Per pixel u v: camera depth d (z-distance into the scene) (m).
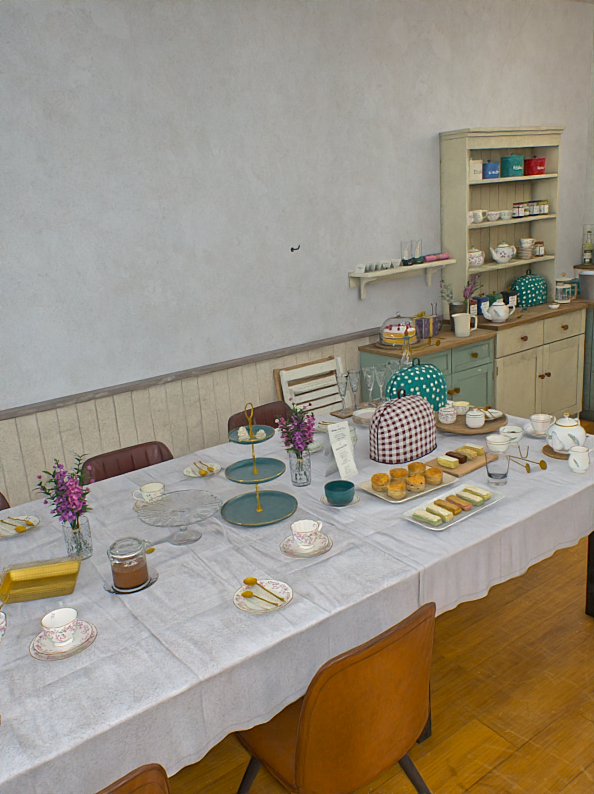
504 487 2.470
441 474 2.511
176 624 1.814
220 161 3.651
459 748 2.327
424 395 3.241
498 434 2.812
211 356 3.833
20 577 2.087
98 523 2.436
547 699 2.514
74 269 3.311
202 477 2.767
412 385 3.217
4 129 3.030
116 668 1.661
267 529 2.292
